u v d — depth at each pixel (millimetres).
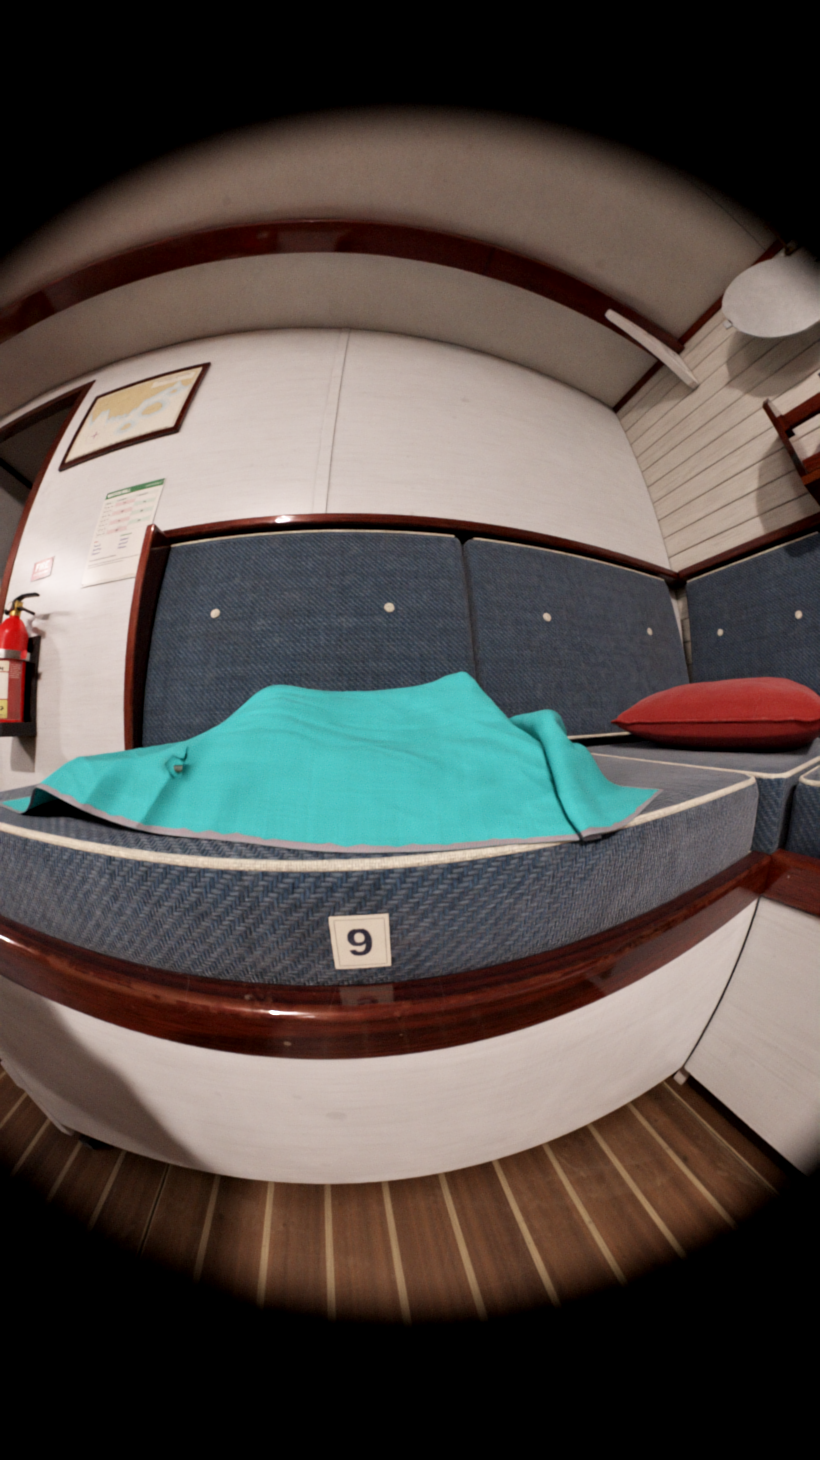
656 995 163
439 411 755
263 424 674
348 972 153
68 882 125
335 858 163
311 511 696
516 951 169
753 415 366
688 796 209
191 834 164
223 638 575
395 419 733
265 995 128
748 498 503
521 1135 146
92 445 563
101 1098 86
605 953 149
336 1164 118
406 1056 132
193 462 643
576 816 180
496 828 184
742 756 321
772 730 278
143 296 336
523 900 169
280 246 312
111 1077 93
